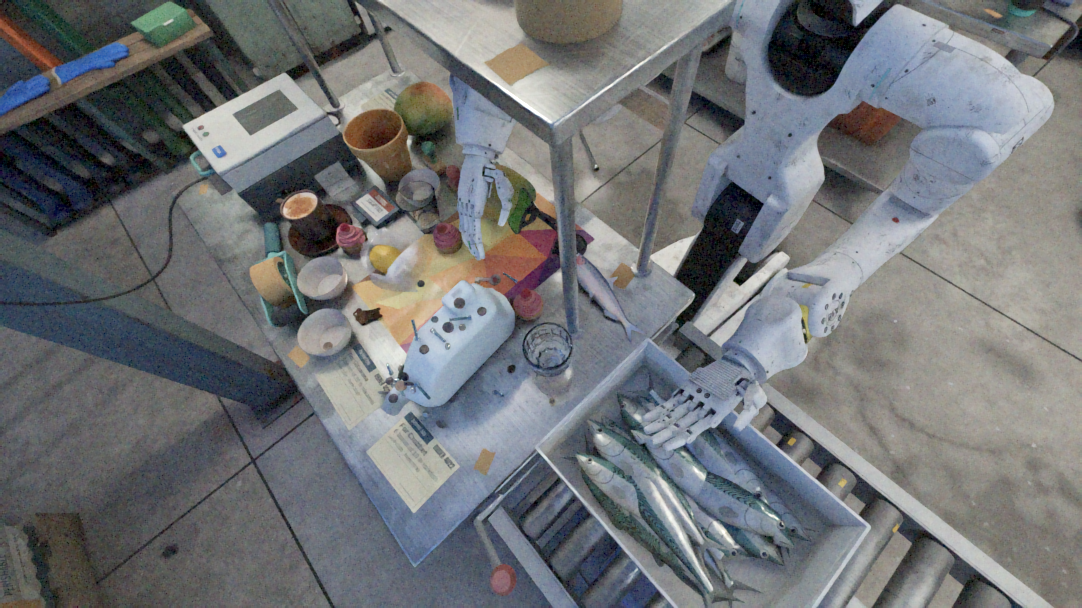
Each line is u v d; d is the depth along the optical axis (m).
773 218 0.841
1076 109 2.231
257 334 1.901
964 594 0.627
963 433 1.554
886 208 0.743
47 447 1.722
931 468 1.508
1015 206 1.983
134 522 1.575
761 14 0.604
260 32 2.399
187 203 1.088
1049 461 1.498
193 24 2.122
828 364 1.696
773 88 0.666
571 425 0.707
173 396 1.790
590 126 2.380
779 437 1.582
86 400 1.804
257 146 0.922
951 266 1.862
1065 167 2.067
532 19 0.414
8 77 2.289
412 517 0.728
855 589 0.629
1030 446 1.523
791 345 0.624
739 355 0.618
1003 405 1.590
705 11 0.434
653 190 0.698
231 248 1.014
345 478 1.602
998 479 1.482
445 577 1.440
